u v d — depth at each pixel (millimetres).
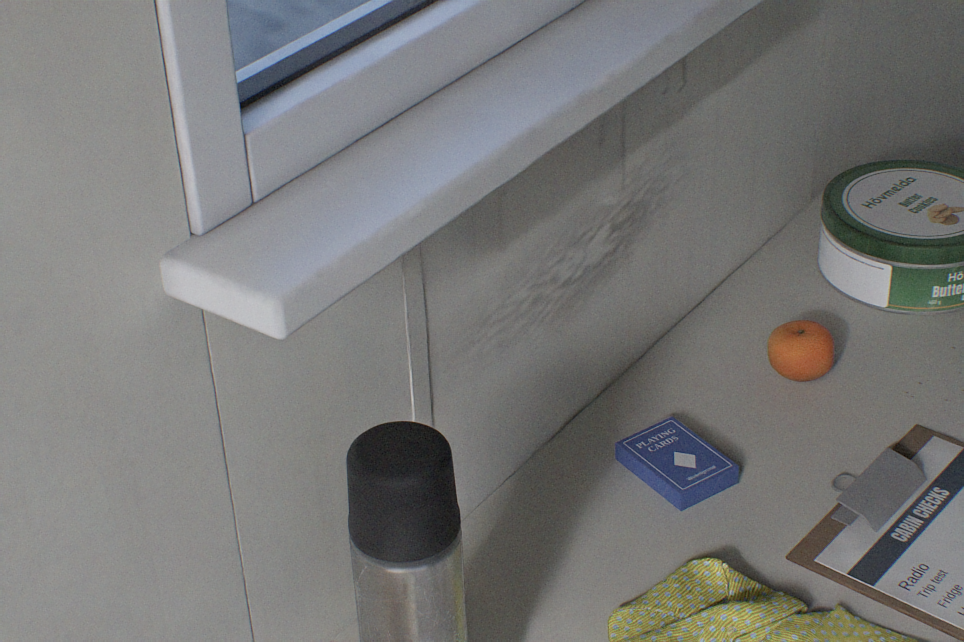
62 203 932
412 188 1072
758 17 1609
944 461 1452
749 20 1594
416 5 1187
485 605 1327
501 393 1412
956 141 2237
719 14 1319
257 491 1166
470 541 1394
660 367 1597
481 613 1320
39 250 928
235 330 1092
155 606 1110
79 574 1037
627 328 1576
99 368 997
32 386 955
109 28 922
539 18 1271
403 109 1161
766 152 1722
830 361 1558
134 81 950
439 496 1063
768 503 1421
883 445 1482
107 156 950
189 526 1114
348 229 1030
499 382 1404
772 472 1456
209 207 1024
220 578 1160
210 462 1112
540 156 1157
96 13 911
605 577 1350
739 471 1459
